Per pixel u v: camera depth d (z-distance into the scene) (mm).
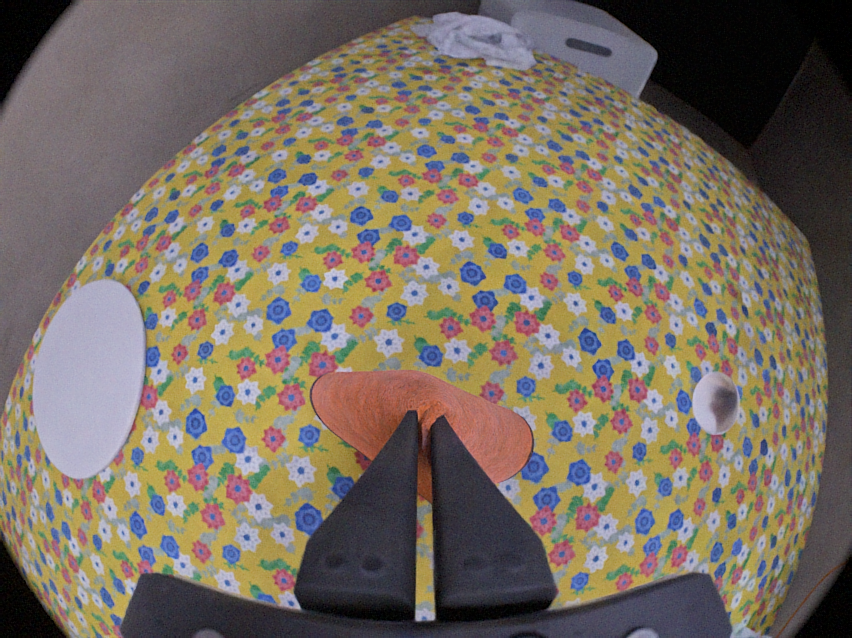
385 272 381
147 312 338
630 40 718
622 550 273
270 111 503
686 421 334
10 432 224
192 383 312
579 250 417
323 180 433
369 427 168
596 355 360
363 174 441
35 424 247
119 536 226
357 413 173
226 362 325
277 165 443
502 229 419
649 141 562
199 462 281
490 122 515
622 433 325
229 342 334
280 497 279
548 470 307
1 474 184
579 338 367
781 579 221
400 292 372
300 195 420
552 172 474
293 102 515
